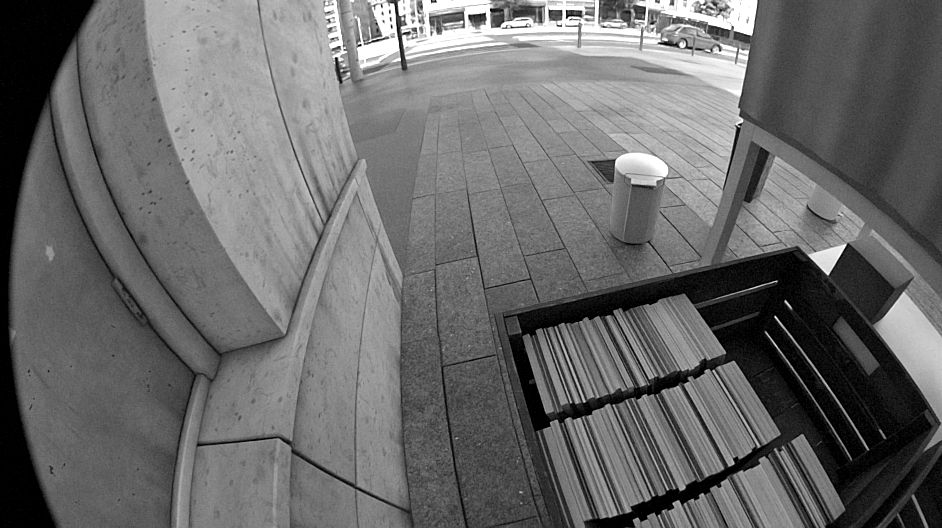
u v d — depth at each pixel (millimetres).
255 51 347
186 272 317
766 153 1796
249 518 270
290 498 352
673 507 302
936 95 244
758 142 705
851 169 459
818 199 2008
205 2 149
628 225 1604
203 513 242
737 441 339
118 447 130
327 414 564
